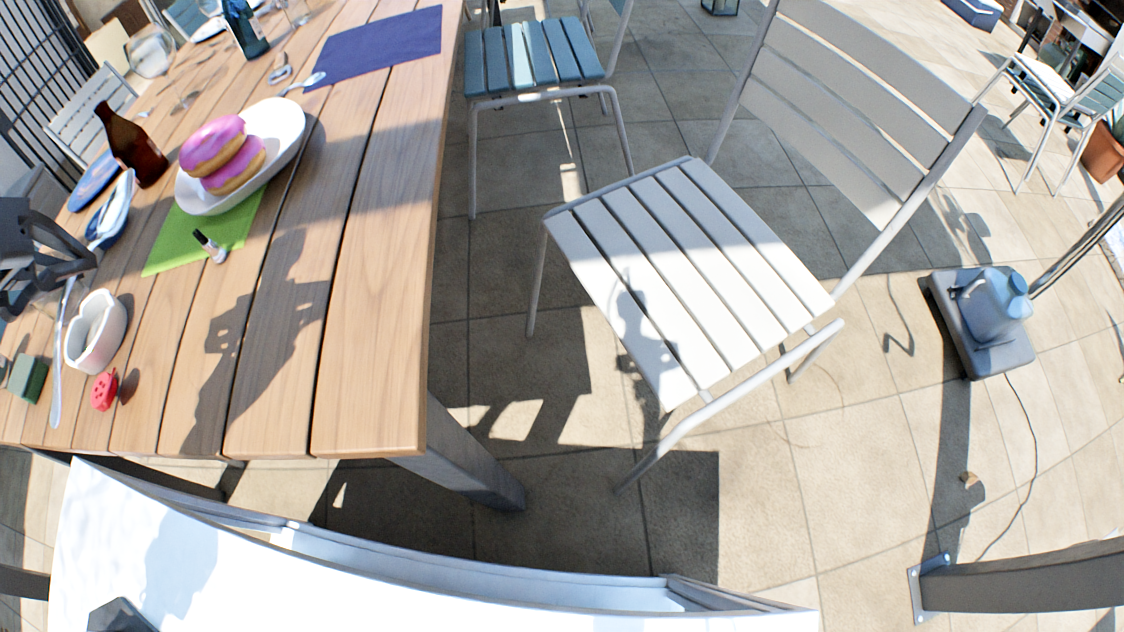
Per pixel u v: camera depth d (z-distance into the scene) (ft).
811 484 3.101
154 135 2.057
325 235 1.376
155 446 1.047
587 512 3.178
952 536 2.674
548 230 2.580
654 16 6.853
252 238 1.415
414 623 0.994
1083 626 1.747
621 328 2.235
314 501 3.305
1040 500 2.590
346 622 0.992
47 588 2.351
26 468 3.417
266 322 1.227
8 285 0.416
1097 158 4.463
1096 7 4.734
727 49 6.182
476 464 1.852
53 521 3.076
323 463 3.465
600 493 3.239
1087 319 3.398
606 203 2.657
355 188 1.507
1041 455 2.796
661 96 5.521
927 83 1.349
